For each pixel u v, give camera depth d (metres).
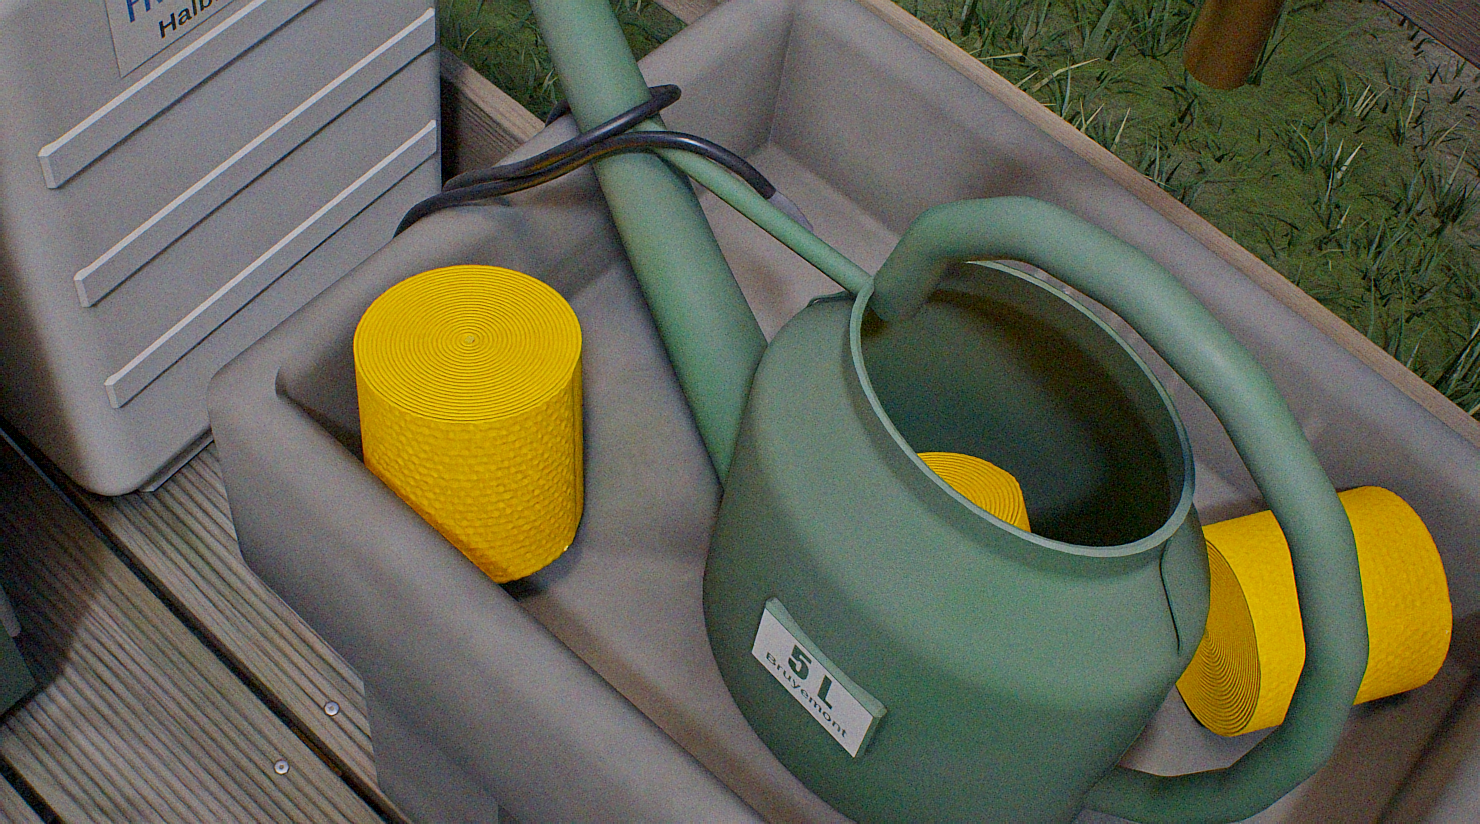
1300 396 0.804
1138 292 0.532
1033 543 0.589
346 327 0.743
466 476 0.714
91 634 1.087
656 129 0.708
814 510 0.641
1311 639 0.552
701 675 0.792
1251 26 0.476
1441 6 0.664
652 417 0.863
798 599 0.674
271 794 1.046
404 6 1.026
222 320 1.064
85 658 1.077
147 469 1.098
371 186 1.116
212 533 1.135
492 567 0.756
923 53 0.865
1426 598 0.752
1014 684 0.621
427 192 1.187
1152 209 0.827
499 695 0.677
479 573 0.691
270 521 0.748
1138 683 0.624
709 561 0.790
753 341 0.756
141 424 1.061
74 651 1.079
